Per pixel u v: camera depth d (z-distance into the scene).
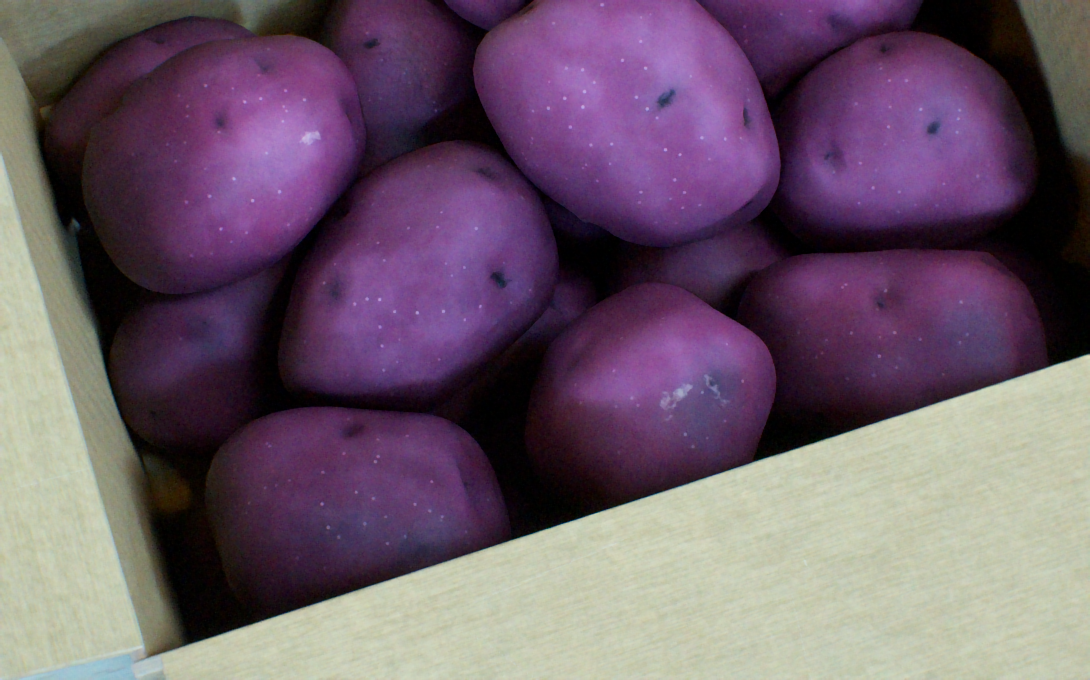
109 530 0.611
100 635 0.599
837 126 0.710
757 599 0.600
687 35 0.694
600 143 0.688
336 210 0.729
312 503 0.670
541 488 0.725
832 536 0.607
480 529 0.682
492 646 0.598
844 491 0.611
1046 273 0.757
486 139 0.763
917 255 0.698
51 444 0.611
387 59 0.753
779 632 0.597
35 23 0.756
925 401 0.684
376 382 0.701
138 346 0.739
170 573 0.759
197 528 0.741
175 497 0.789
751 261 0.737
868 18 0.730
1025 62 0.757
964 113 0.702
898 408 0.685
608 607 0.601
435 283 0.695
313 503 0.670
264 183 0.700
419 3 0.761
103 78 0.756
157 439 0.757
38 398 0.614
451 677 0.595
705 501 0.612
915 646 0.594
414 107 0.753
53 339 0.622
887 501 0.610
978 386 0.681
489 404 0.756
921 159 0.704
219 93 0.703
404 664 0.596
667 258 0.738
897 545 0.605
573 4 0.694
